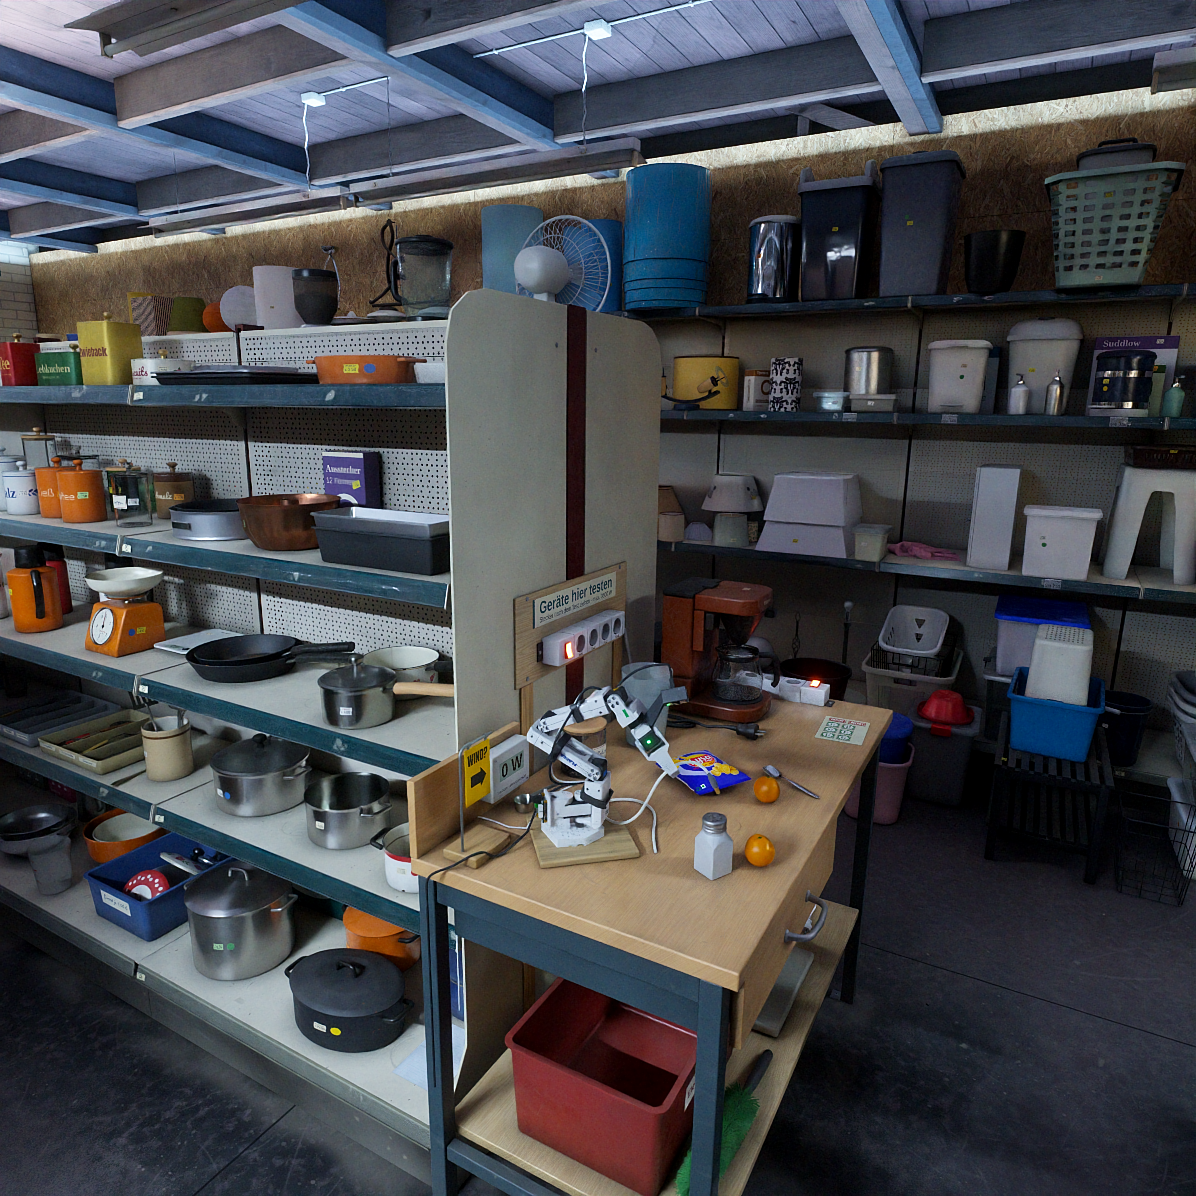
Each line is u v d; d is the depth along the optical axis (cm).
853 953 221.1
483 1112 153.4
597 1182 139.6
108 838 260.3
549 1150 145.6
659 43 337.1
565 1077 139.4
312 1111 186.4
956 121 373.5
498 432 149.9
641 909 123.2
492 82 363.0
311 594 230.6
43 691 290.2
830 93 334.5
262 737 210.1
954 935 254.7
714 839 130.2
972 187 375.5
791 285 385.8
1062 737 290.8
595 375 177.9
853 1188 171.0
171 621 251.8
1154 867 287.2
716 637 211.3
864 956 244.6
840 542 373.9
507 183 351.7
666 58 351.6
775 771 169.2
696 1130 118.2
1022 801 343.2
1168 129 336.8
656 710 134.6
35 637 232.9
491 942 136.4
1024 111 360.0
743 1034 116.6
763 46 338.5
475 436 144.2
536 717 173.8
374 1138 176.5
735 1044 116.5
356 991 183.7
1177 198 339.7
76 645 225.8
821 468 425.4
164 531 201.9
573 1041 166.3
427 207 525.4
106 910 225.0
